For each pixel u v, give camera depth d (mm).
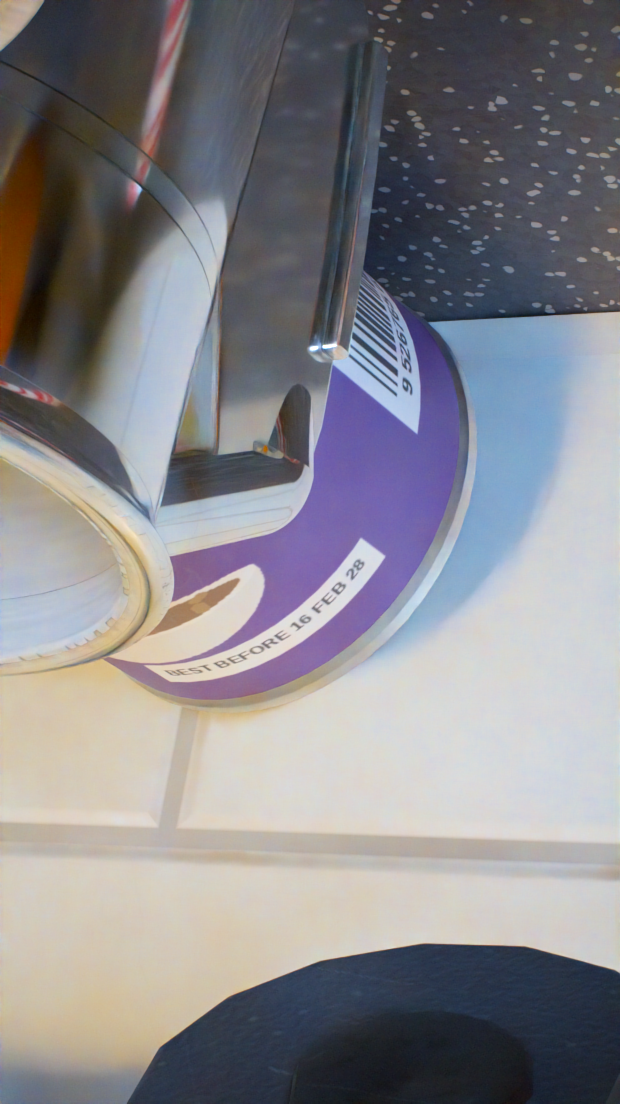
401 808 445
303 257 325
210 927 451
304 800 453
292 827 452
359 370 415
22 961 464
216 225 253
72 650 268
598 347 463
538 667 445
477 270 455
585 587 447
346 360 412
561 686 442
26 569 278
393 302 439
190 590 411
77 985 458
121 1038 450
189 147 246
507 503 459
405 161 426
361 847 446
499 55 394
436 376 437
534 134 412
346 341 327
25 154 229
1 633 276
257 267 317
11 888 470
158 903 457
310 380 325
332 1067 99
